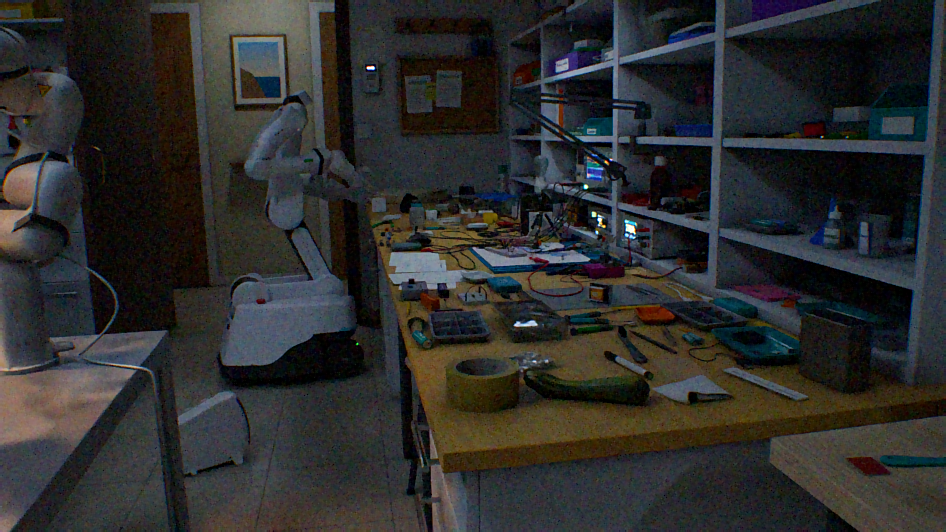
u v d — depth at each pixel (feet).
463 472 2.940
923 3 3.437
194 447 7.748
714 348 3.977
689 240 6.861
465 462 2.775
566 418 3.057
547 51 9.226
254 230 17.690
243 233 17.654
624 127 6.858
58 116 4.563
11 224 4.220
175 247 17.320
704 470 3.092
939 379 3.324
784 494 3.193
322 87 17.331
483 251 7.214
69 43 9.024
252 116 17.224
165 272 13.396
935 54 3.066
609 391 3.178
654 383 3.453
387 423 9.131
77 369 4.472
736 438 2.979
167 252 13.620
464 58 13.548
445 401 3.280
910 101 3.699
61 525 6.724
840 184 5.183
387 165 13.701
